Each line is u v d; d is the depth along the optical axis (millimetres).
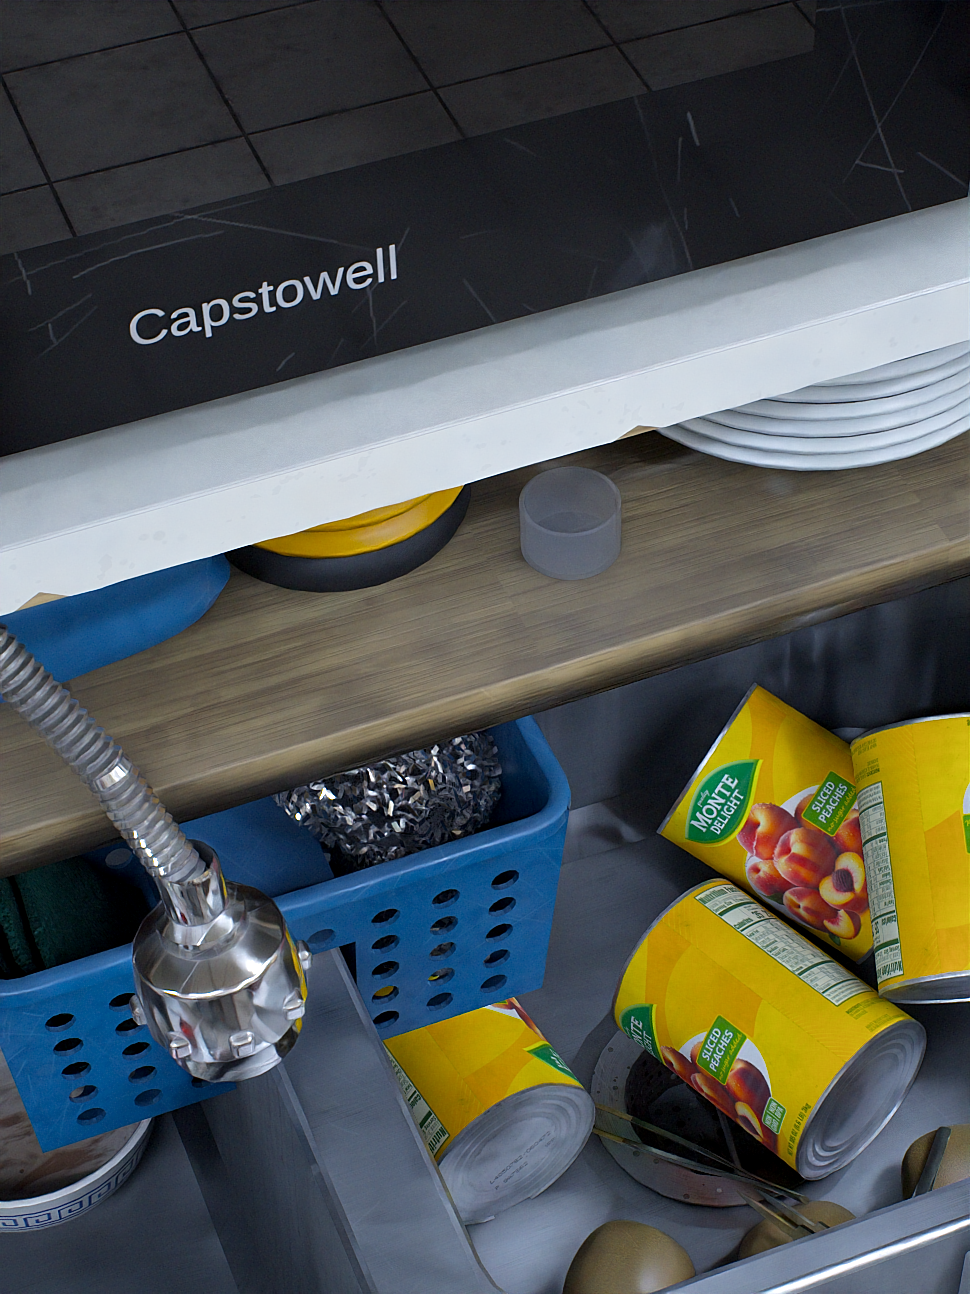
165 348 553
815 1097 1072
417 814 961
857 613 1205
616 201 570
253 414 585
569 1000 1188
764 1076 1085
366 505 586
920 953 1071
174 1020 727
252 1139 1010
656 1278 1052
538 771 966
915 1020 1099
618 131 558
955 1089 1151
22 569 563
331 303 561
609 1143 1136
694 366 594
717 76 558
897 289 607
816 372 610
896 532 780
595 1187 1124
